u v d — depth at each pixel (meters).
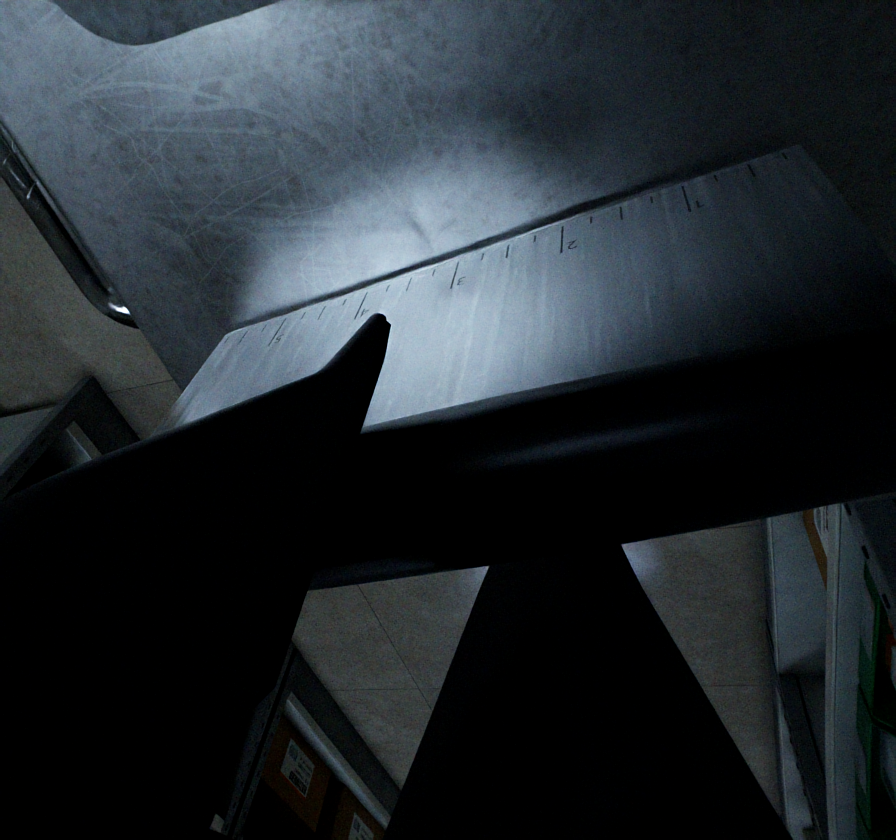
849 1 0.125
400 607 1.802
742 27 0.129
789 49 0.130
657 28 0.132
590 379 0.088
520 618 0.101
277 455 0.061
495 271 0.150
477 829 0.086
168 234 0.179
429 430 0.092
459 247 0.167
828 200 0.116
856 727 0.881
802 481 0.075
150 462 0.051
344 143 0.156
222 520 0.051
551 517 0.084
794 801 1.800
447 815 0.092
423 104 0.148
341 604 1.841
